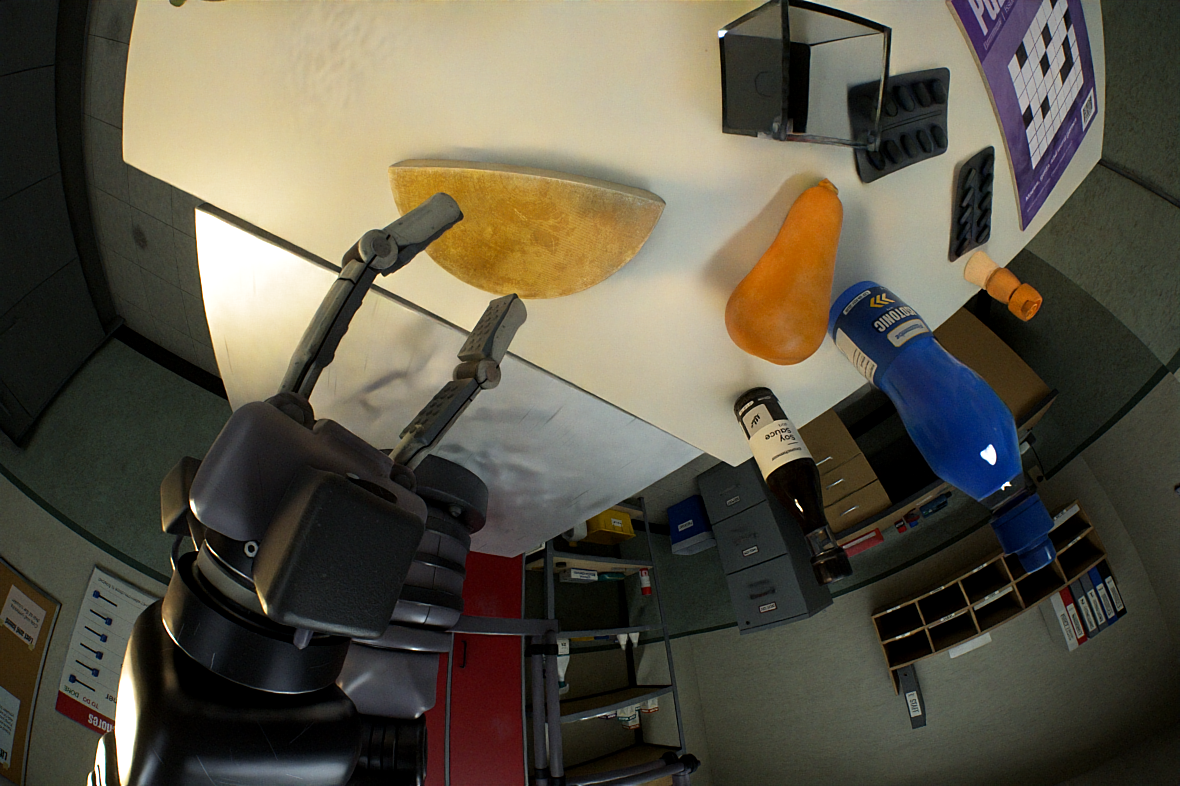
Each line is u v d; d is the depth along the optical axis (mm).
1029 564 60
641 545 2394
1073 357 425
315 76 76
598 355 235
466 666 826
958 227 142
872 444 1609
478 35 83
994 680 462
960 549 942
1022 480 752
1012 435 84
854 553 1426
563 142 127
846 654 1192
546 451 359
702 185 146
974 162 99
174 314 698
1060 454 581
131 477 500
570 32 87
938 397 122
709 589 2147
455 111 109
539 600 1582
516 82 103
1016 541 69
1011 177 94
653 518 2567
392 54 81
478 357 110
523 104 111
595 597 1822
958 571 896
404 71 89
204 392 913
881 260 176
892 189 134
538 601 1575
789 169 136
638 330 220
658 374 255
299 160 105
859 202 145
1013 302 126
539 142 126
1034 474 688
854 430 1742
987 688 470
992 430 91
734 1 71
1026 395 602
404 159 121
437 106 105
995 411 92
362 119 101
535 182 119
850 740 869
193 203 463
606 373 250
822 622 1406
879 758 681
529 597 1558
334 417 286
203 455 811
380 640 216
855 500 1160
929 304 205
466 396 100
